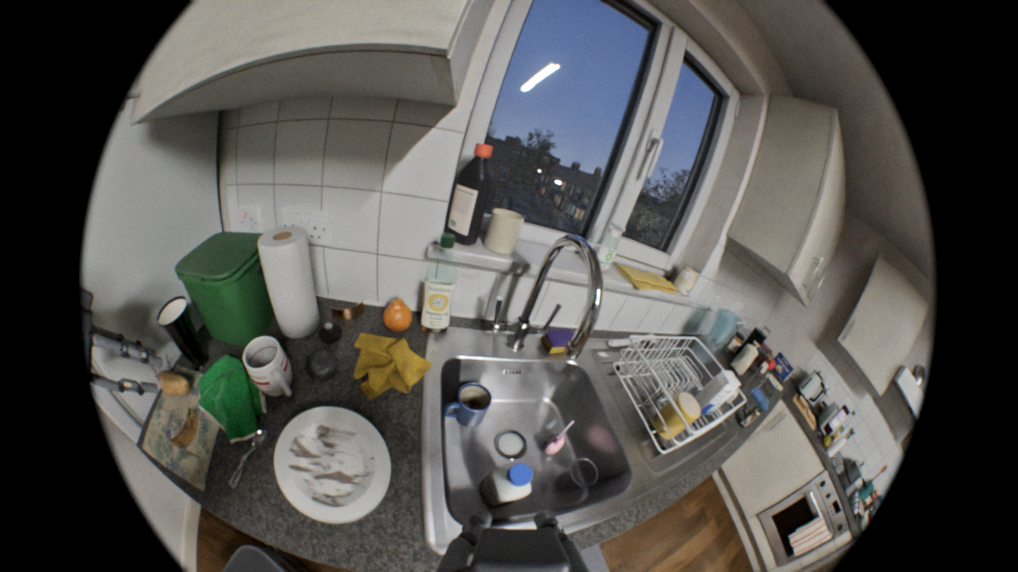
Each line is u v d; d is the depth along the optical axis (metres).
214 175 0.246
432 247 0.509
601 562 0.626
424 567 0.165
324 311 0.499
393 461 0.295
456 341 0.569
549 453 0.505
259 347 0.281
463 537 0.108
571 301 0.706
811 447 0.413
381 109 0.345
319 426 0.278
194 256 0.199
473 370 0.563
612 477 0.404
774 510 0.414
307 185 0.384
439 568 0.068
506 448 0.527
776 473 0.574
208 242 0.245
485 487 0.385
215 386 0.189
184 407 0.122
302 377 0.341
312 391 0.330
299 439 0.241
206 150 0.186
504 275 0.614
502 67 0.427
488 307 0.662
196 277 0.179
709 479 1.062
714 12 0.195
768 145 0.435
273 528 0.106
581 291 0.691
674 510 0.878
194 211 0.210
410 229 0.502
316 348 0.408
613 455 0.428
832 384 0.543
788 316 1.095
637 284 0.688
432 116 0.378
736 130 0.537
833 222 0.374
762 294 1.045
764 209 0.509
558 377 0.644
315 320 0.437
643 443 0.436
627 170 0.631
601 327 0.801
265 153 0.304
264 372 0.244
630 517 0.277
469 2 0.101
